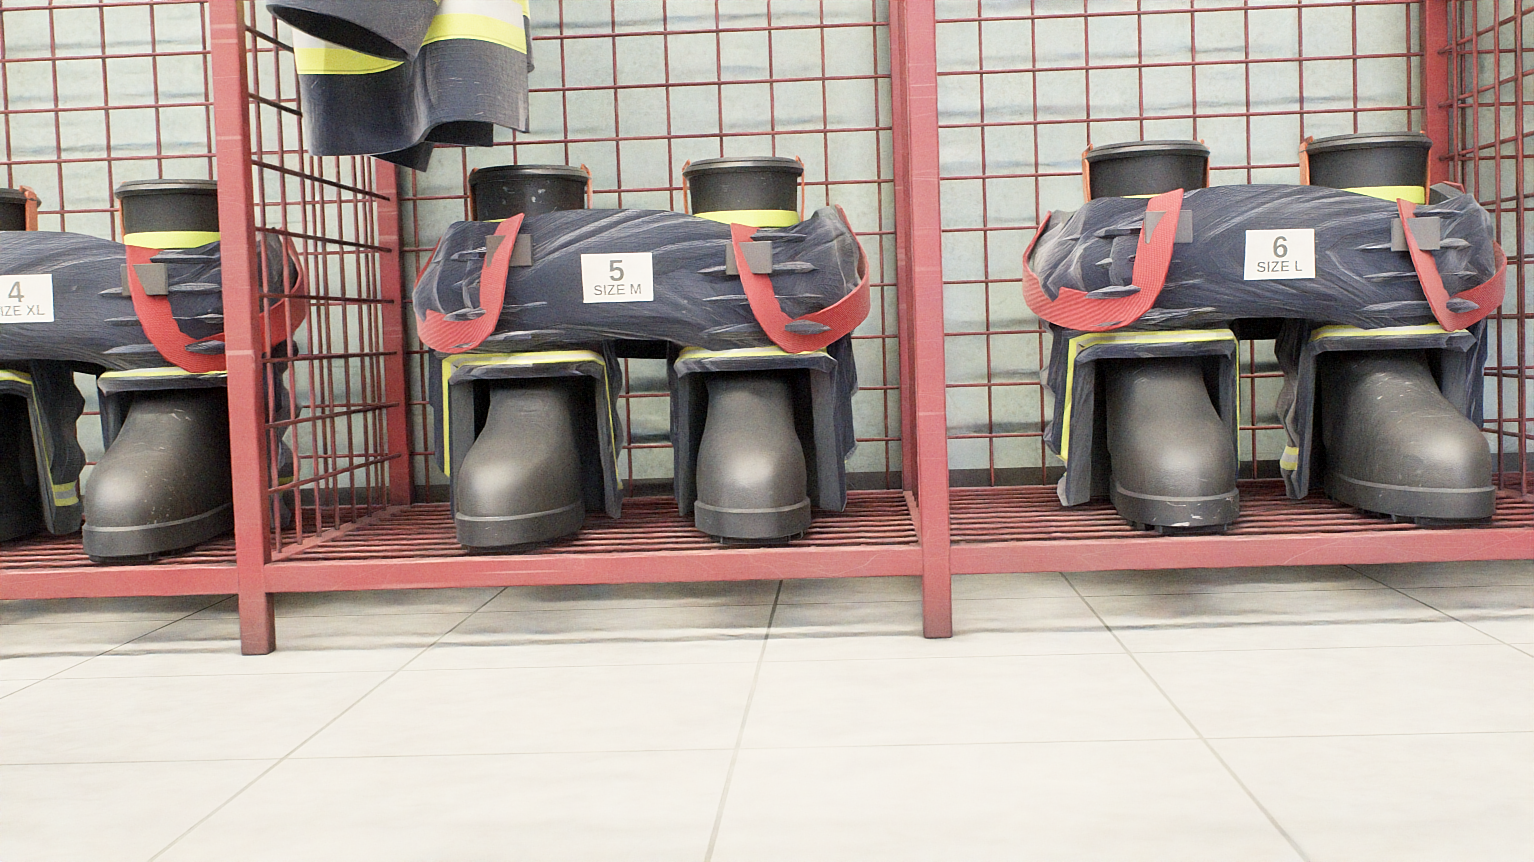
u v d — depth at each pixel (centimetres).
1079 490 176.8
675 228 169.5
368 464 194.0
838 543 160.4
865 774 108.2
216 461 177.9
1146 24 204.9
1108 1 204.9
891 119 204.7
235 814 103.9
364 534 181.0
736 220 173.6
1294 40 204.2
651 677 140.9
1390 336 166.3
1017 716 122.6
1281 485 198.7
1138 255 165.9
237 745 121.8
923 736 117.7
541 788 107.5
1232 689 129.1
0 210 179.3
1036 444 208.3
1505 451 205.7
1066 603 170.4
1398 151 169.9
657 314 168.6
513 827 99.2
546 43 208.4
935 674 138.2
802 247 170.7
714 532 160.8
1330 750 110.3
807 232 171.0
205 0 207.0
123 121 211.4
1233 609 163.7
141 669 152.0
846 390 176.5
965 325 207.9
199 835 99.7
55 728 129.3
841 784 106.1
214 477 176.4
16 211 181.3
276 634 167.9
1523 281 176.1
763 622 165.4
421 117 162.7
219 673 148.9
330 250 211.1
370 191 200.0
